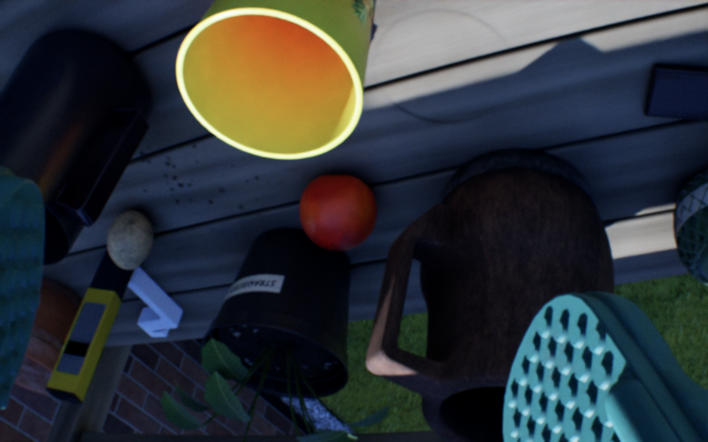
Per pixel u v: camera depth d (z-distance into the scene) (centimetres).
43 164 36.3
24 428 179.3
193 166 51.8
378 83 43.3
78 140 38.6
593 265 39.0
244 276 53.0
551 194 40.6
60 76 39.3
